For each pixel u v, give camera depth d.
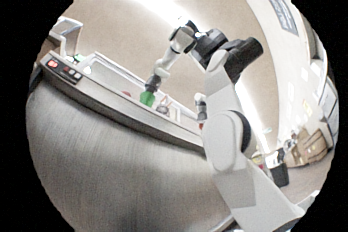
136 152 0.343
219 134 0.222
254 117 4.479
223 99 0.320
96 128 0.272
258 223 0.093
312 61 0.545
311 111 1.258
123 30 1.703
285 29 0.824
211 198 0.512
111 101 0.293
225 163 0.181
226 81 0.335
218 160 0.194
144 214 0.231
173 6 1.424
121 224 0.162
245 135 0.203
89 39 1.590
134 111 0.347
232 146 0.187
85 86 0.235
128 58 2.306
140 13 1.464
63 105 0.196
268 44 1.878
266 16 1.042
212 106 0.342
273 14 0.799
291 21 0.504
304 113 1.682
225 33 1.889
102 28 1.498
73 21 0.368
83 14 0.913
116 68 0.669
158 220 0.244
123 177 0.263
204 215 0.376
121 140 0.323
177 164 0.451
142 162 0.340
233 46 0.384
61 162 0.135
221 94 0.336
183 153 0.516
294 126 2.803
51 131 0.137
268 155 12.414
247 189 0.145
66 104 0.207
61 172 0.121
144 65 2.528
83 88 0.227
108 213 0.161
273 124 5.419
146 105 0.433
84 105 0.265
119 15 1.378
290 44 1.005
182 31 0.389
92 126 0.263
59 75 0.158
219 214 0.473
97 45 1.809
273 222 0.070
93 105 0.270
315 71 0.644
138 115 0.352
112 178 0.236
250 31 1.733
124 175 0.269
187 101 3.680
